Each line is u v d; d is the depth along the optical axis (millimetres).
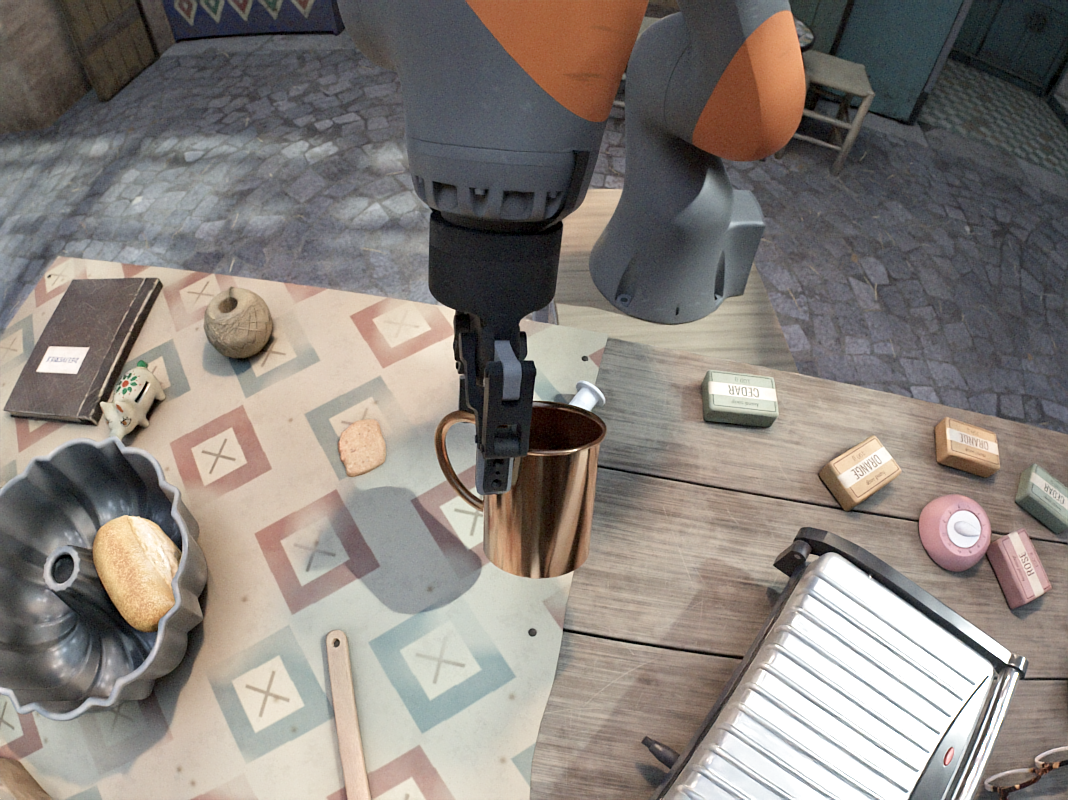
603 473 585
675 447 604
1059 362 1730
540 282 314
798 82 586
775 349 908
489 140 250
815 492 581
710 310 931
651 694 475
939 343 1731
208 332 596
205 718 439
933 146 2422
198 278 708
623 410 625
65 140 2264
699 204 780
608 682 480
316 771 426
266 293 695
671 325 923
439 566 528
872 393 651
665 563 538
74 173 2103
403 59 246
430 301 1718
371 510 554
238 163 2090
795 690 388
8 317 1658
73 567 424
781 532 557
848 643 404
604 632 503
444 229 297
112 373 608
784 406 636
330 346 654
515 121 245
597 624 507
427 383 632
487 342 318
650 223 813
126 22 2334
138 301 663
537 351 660
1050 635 492
